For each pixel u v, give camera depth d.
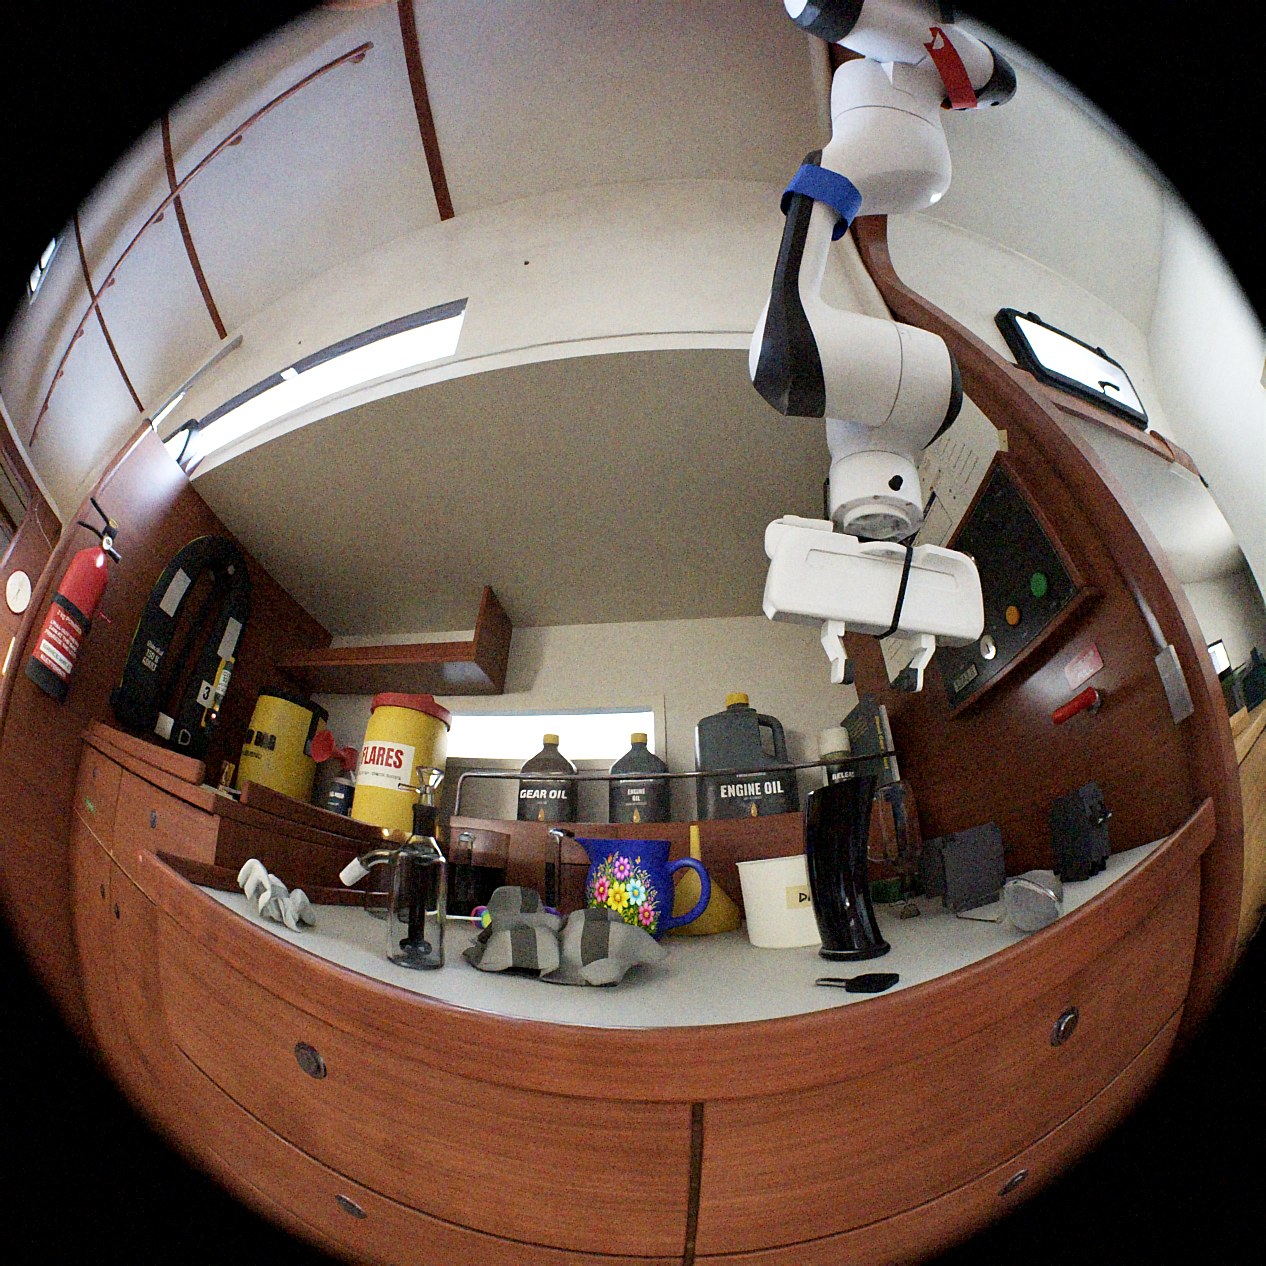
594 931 0.272
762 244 0.615
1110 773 0.232
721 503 0.809
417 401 0.604
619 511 0.834
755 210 0.598
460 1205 0.056
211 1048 0.082
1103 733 0.252
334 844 0.423
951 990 0.101
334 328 0.695
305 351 0.705
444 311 0.669
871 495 0.311
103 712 0.391
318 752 0.781
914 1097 0.083
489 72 0.304
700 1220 0.056
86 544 0.346
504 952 0.248
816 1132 0.085
